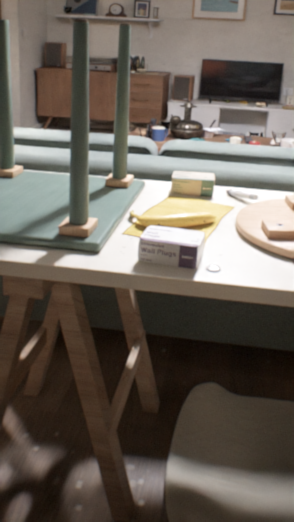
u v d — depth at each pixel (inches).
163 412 54.42
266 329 57.41
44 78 186.00
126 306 50.99
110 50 196.57
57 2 194.10
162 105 185.08
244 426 52.66
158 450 49.47
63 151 58.67
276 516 43.01
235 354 64.85
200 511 41.22
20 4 172.55
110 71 185.17
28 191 44.38
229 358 63.99
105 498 44.16
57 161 55.74
